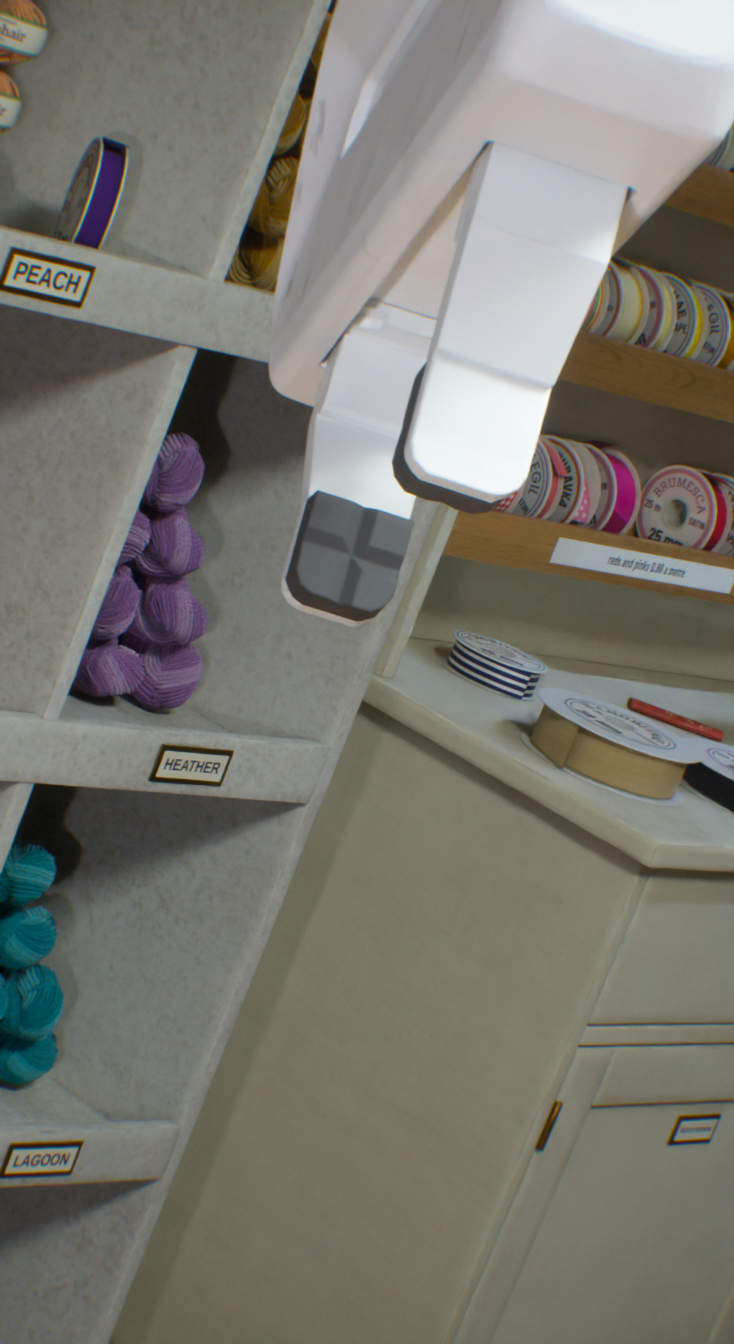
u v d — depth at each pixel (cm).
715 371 322.9
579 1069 295.0
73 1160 263.0
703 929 300.2
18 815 243.1
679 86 48.5
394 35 62.7
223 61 235.1
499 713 310.1
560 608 342.8
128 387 238.2
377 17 63.2
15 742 239.4
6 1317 281.4
